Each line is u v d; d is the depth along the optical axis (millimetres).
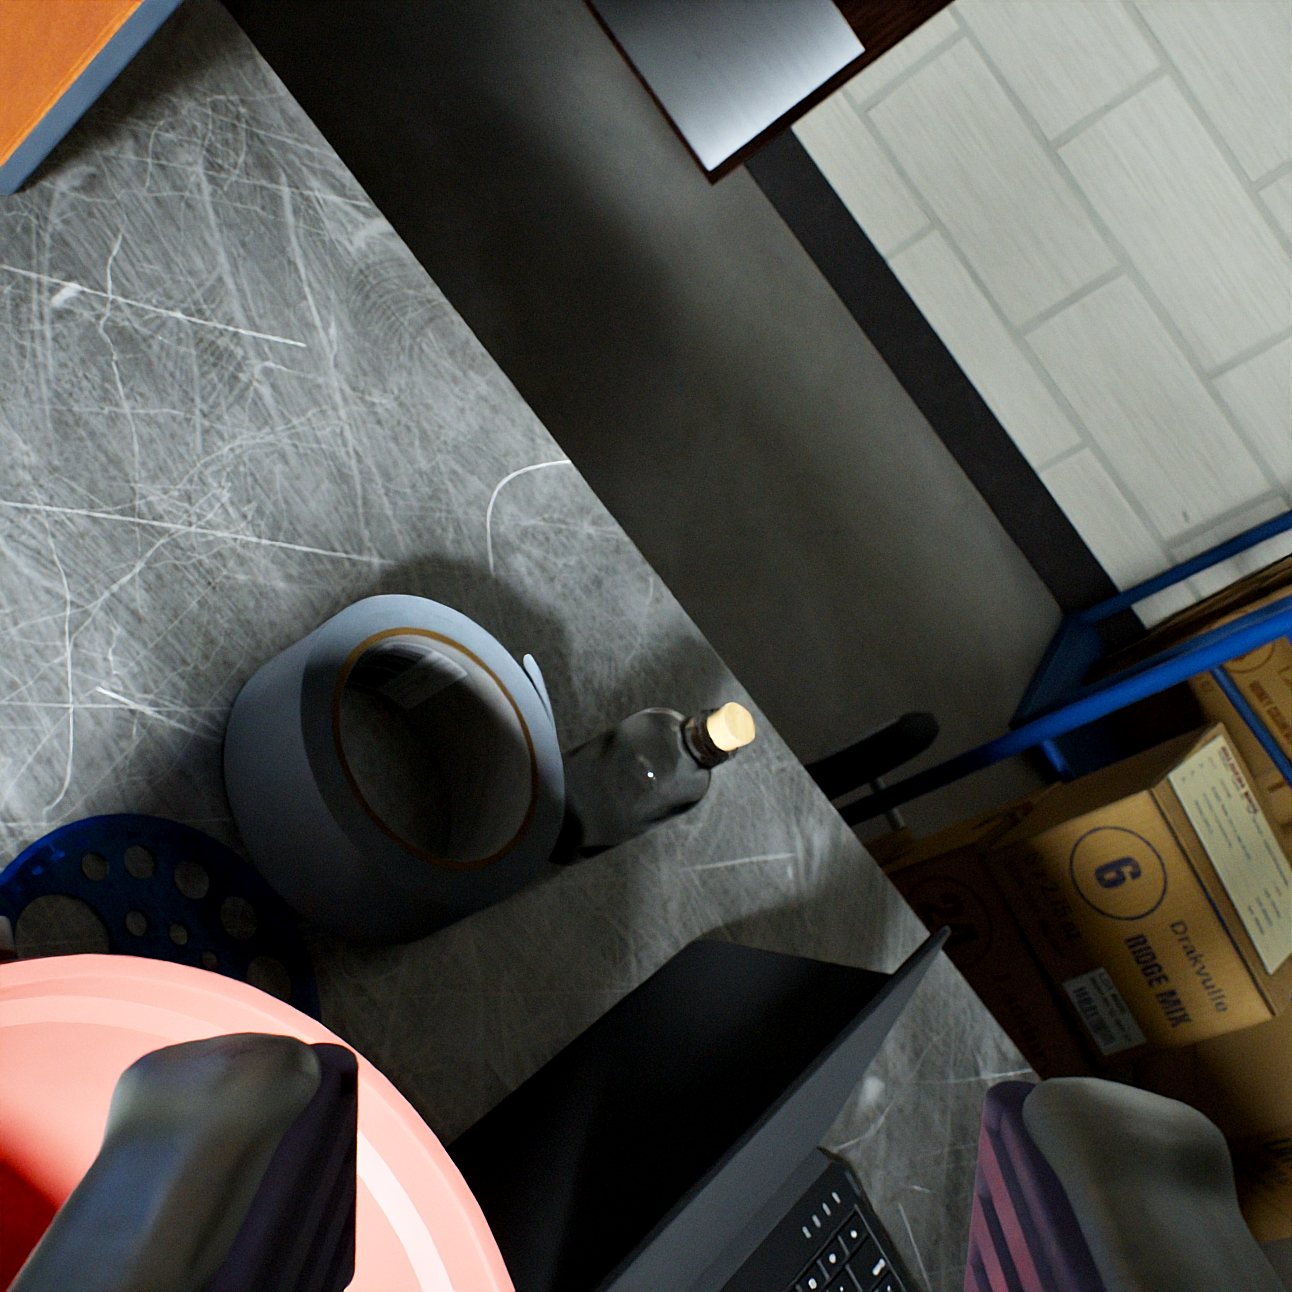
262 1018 356
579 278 2440
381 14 2369
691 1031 675
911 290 2837
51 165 671
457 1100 632
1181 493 2815
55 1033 349
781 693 2387
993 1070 847
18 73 634
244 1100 102
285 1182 97
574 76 2622
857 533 2662
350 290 755
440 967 650
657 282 2562
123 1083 105
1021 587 2932
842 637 2533
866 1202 753
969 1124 820
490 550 752
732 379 2596
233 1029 361
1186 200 2598
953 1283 771
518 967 674
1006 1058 858
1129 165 2607
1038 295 2757
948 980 851
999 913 1828
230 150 739
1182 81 2524
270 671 625
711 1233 624
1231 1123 2435
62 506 616
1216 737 1822
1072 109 2603
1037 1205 99
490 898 617
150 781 598
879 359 2905
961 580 2812
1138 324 2714
